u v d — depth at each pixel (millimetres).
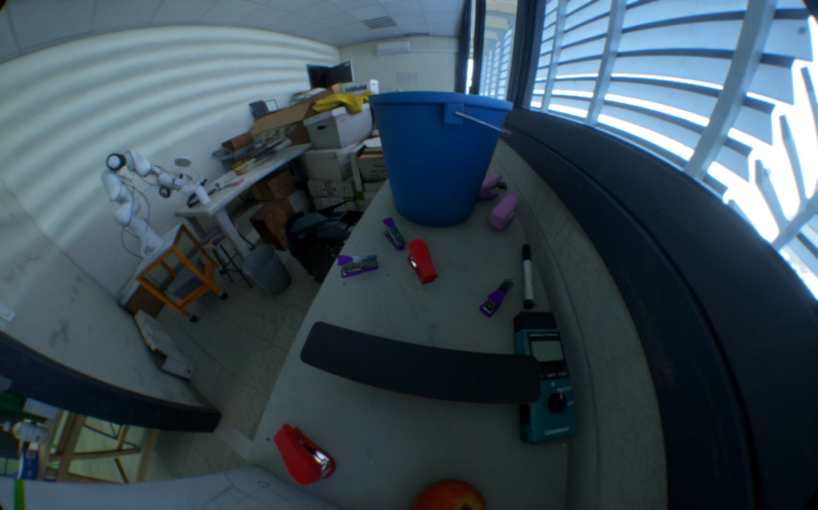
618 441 64
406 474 113
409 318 237
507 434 131
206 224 1644
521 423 132
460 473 110
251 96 1692
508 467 106
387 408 162
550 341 172
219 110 1337
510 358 139
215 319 984
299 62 2201
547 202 306
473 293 259
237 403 636
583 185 183
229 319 997
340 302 255
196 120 1107
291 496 76
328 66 2971
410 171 278
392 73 3454
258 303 1106
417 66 3238
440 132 212
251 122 1890
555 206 278
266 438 123
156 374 403
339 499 90
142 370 331
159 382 382
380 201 442
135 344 428
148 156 724
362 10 1434
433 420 152
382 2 1269
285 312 1068
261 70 1616
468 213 365
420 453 128
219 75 1090
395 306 250
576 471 86
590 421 110
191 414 395
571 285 220
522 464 105
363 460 122
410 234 353
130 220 417
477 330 220
